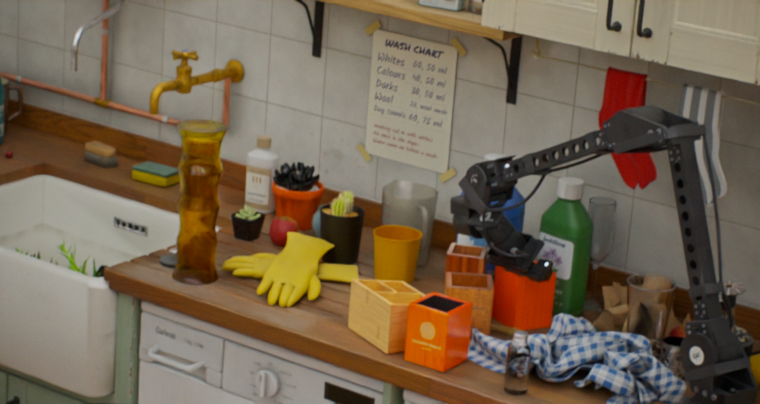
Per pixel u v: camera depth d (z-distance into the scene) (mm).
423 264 4074
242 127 4436
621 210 3919
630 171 3592
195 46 4466
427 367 3546
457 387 3475
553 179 3994
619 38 3488
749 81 3362
